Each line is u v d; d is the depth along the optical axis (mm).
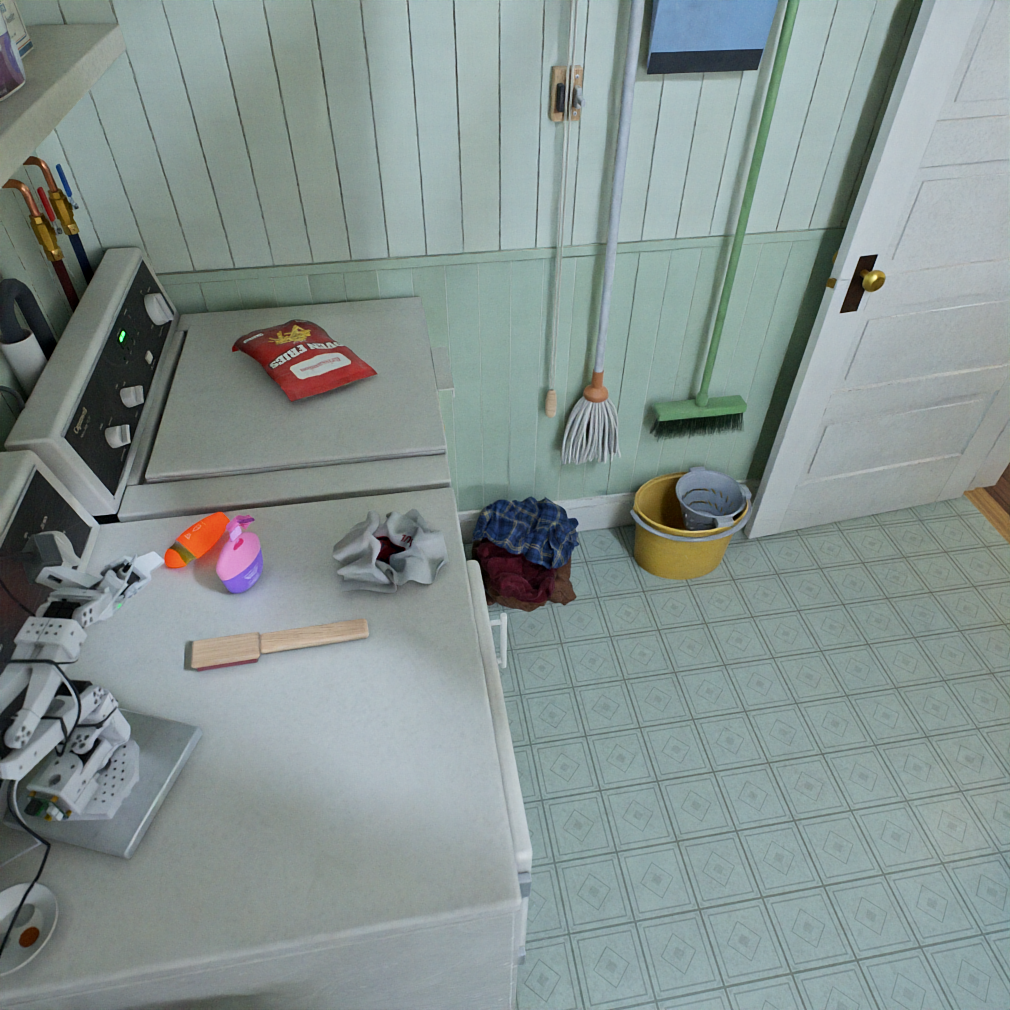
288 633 1020
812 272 1932
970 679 2050
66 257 1520
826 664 2083
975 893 1643
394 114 1502
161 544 1169
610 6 1433
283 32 1373
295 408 1414
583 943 1566
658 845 1715
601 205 1710
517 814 962
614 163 1651
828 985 1512
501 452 2186
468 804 866
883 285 1827
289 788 879
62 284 1423
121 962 746
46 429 1111
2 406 1218
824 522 2476
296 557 1151
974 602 2250
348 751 914
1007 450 2515
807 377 1981
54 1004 762
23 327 1314
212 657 983
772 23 1502
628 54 1435
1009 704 1993
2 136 848
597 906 1619
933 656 2105
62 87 1026
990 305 1980
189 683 984
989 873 1674
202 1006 853
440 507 1235
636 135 1612
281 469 1308
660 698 2000
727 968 1533
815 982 1516
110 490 1216
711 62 1483
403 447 1330
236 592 1084
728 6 1402
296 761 904
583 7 1426
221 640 1005
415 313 1684
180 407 1414
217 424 1376
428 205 1642
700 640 2141
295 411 1407
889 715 1966
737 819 1761
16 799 867
